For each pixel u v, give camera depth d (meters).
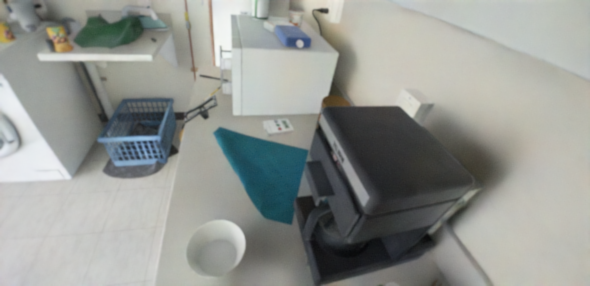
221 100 0.908
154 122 2.001
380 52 0.699
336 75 1.002
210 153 0.671
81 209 1.320
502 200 0.375
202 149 0.679
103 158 1.657
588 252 0.259
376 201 0.246
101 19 1.318
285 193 0.594
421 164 0.293
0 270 0.972
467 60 0.432
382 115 0.380
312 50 0.741
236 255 0.454
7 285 0.933
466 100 0.438
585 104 0.268
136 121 1.970
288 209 0.557
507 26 0.116
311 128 0.841
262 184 0.603
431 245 0.443
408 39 0.583
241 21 0.919
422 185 0.263
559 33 0.094
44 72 1.249
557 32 0.095
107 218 1.307
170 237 0.462
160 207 1.423
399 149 0.312
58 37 1.113
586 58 0.085
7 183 1.350
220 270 0.427
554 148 0.304
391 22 0.643
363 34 0.784
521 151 0.347
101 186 1.470
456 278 0.439
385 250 0.459
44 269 1.031
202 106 0.795
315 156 0.402
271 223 0.522
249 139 0.744
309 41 0.736
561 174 0.295
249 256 0.456
